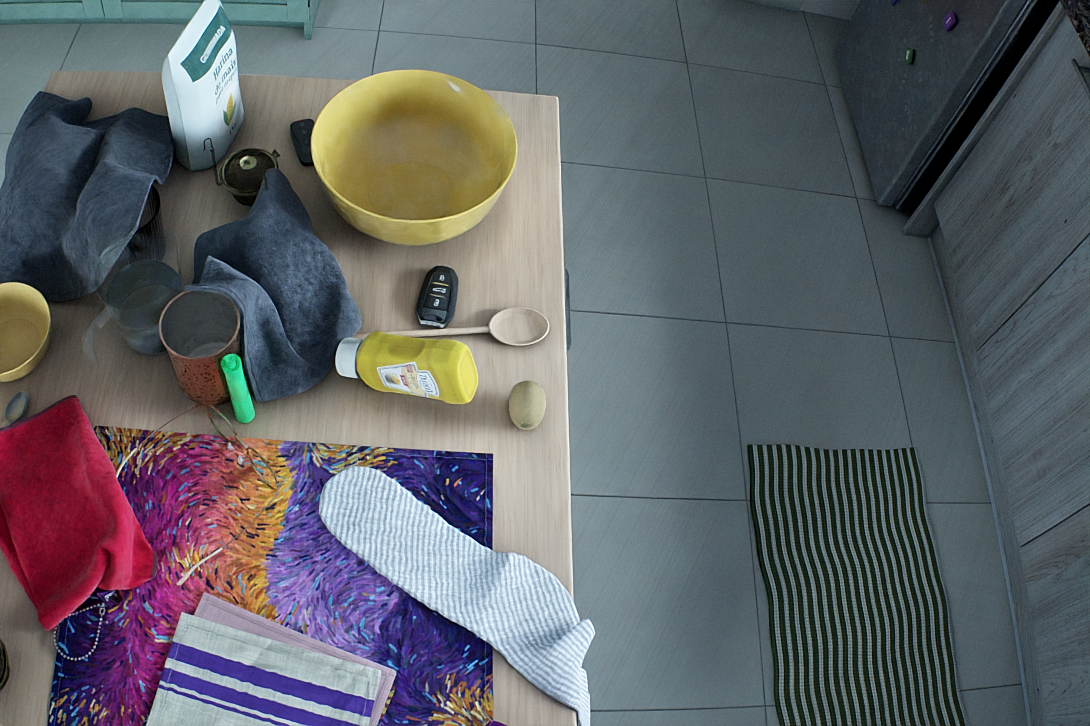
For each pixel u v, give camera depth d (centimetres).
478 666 88.0
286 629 86.4
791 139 259.9
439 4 264.8
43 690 78.8
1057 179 182.2
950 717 182.2
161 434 94.0
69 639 81.7
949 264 238.5
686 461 204.2
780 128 261.4
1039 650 176.6
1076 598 167.0
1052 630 173.2
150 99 116.1
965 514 208.8
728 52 274.6
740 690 180.6
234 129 113.4
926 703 183.6
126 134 106.1
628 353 215.4
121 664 81.7
